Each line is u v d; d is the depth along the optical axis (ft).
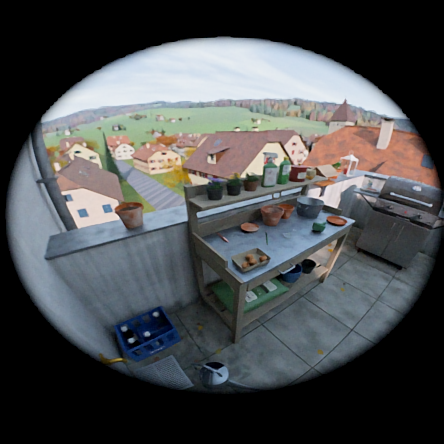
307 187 5.208
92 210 65.790
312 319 4.574
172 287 4.374
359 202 8.747
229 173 68.094
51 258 2.485
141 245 3.384
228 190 3.344
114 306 3.654
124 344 3.454
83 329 2.531
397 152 33.799
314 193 6.091
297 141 158.936
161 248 3.670
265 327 4.433
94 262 3.002
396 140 34.877
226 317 4.000
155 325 4.416
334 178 6.895
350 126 43.022
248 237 3.779
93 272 3.067
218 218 3.880
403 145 33.524
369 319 4.379
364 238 6.787
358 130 41.474
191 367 3.473
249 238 3.743
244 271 2.805
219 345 3.990
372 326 4.150
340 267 6.471
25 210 2.294
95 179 77.345
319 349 3.761
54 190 3.389
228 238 3.745
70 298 2.737
